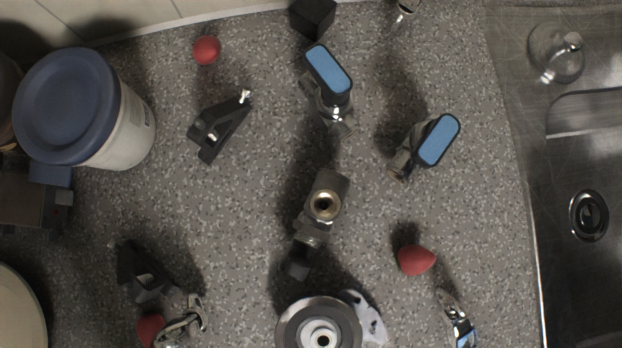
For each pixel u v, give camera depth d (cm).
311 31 23.0
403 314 22.8
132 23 23.6
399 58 25.3
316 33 22.9
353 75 25.0
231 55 24.9
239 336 22.2
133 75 24.5
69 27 21.8
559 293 23.0
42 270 22.1
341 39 25.3
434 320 22.8
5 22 19.8
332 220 20.0
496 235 23.8
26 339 20.9
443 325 22.7
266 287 22.8
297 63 24.9
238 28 25.2
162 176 23.5
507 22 26.0
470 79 25.3
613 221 41.6
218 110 20.6
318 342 19.5
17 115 15.9
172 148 23.8
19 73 18.0
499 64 25.3
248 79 24.7
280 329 19.2
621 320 39.7
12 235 22.4
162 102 24.2
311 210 18.4
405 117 24.7
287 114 24.4
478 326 22.8
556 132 42.1
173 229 23.0
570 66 24.9
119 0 20.5
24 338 20.9
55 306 21.8
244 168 23.8
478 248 23.6
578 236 41.0
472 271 23.3
